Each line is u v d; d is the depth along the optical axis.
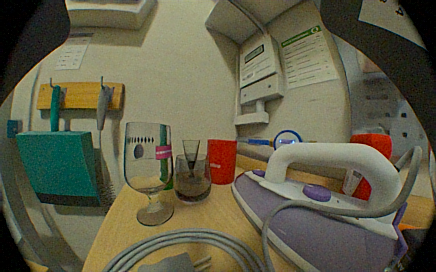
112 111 0.203
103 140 0.195
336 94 0.153
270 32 0.279
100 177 0.189
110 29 0.135
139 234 0.090
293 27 0.198
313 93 0.203
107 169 0.203
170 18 0.235
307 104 0.221
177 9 0.236
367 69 0.058
